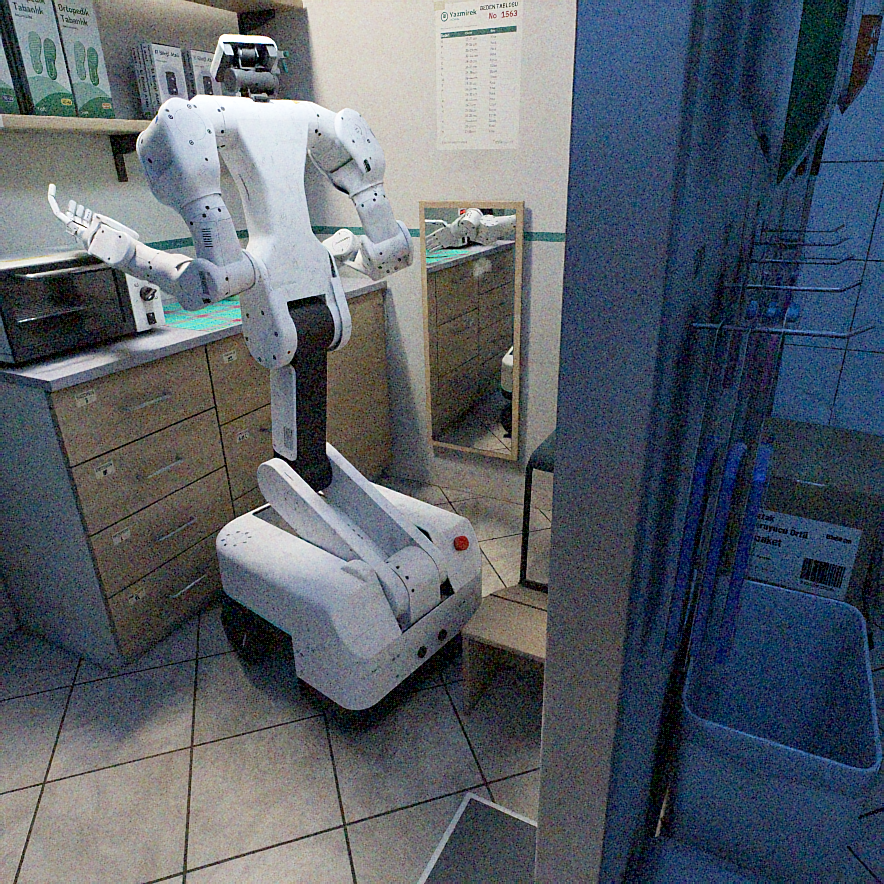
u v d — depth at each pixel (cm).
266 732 160.8
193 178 124.4
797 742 132.5
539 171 212.7
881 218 174.1
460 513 257.8
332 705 156.6
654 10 31.9
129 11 198.1
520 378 243.1
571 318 39.4
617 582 44.6
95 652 181.0
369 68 227.0
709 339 71.1
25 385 147.5
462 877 124.3
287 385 160.5
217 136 133.3
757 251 119.6
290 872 129.0
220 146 136.4
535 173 213.6
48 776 150.7
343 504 181.6
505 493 265.1
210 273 129.7
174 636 194.4
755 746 92.7
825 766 88.9
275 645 189.7
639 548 44.0
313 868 129.6
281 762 152.7
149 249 144.5
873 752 90.9
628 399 39.6
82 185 194.2
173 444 177.5
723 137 54.1
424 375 262.7
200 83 202.3
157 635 191.5
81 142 191.9
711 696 137.9
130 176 207.3
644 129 33.9
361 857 131.4
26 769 152.6
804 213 181.3
